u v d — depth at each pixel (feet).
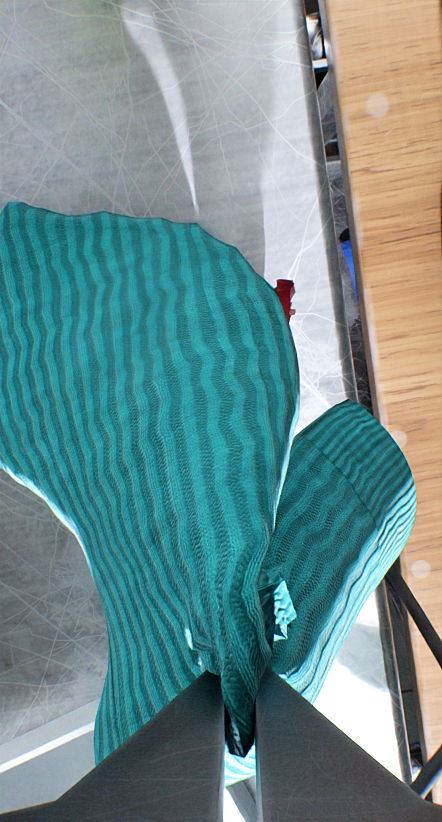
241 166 0.765
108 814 0.263
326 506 0.555
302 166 0.765
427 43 1.176
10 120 0.755
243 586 0.371
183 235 0.629
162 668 0.442
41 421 0.590
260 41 0.744
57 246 0.665
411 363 1.263
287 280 0.707
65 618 0.848
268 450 0.444
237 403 0.472
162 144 0.760
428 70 1.183
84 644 0.854
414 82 1.186
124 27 0.741
